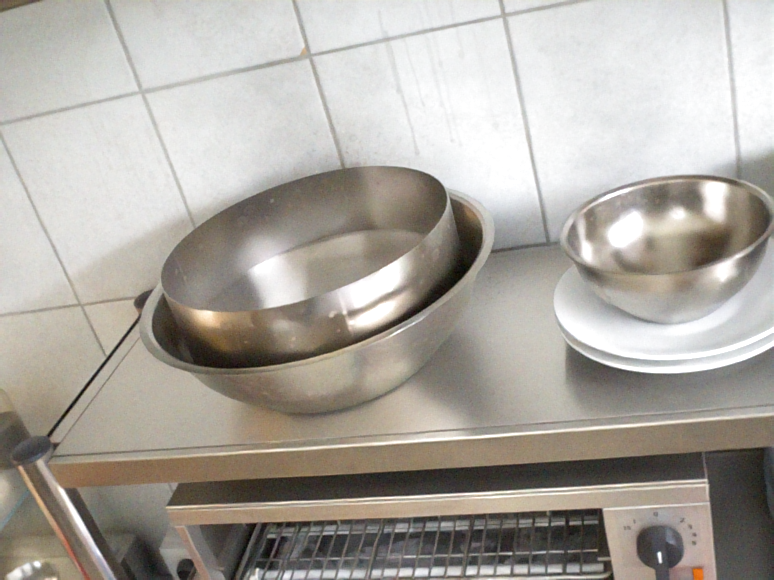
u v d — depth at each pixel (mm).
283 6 886
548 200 939
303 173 980
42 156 1036
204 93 953
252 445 780
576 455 704
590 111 880
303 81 924
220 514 847
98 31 939
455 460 731
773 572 886
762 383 679
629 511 743
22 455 840
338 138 950
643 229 810
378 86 911
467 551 908
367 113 928
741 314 717
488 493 764
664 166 894
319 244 950
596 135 891
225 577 931
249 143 974
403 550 907
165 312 852
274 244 950
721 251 772
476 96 895
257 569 974
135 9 918
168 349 796
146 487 1301
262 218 934
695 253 790
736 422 657
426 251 733
